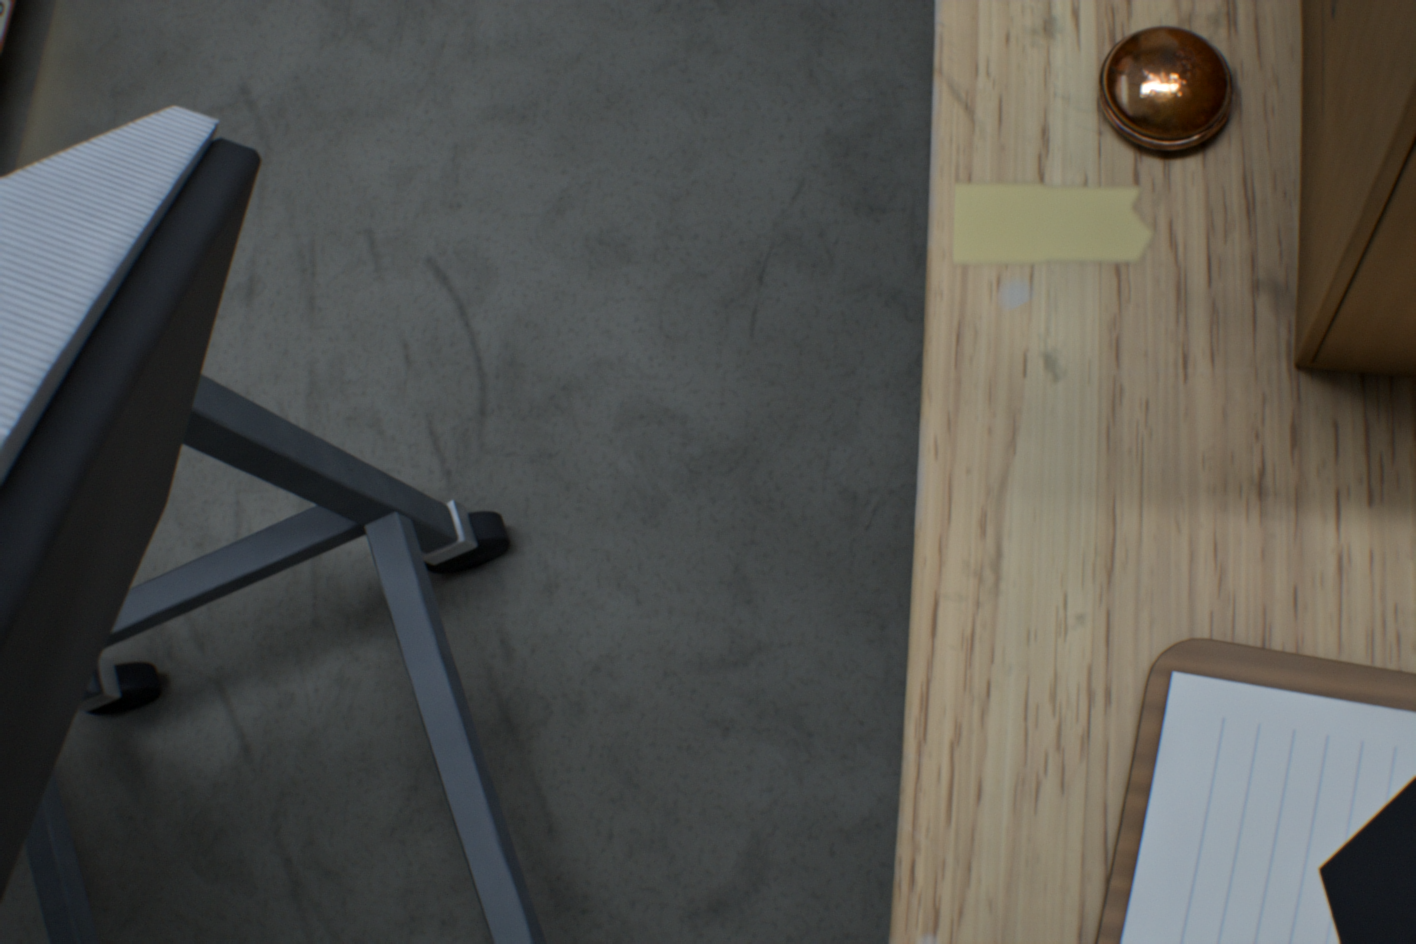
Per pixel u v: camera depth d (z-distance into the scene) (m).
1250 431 0.350
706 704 1.179
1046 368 0.365
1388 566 0.335
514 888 0.972
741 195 1.271
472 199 1.328
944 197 0.380
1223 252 0.361
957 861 0.343
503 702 1.216
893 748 1.139
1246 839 0.325
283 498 1.303
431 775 1.215
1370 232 0.267
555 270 1.294
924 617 0.358
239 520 1.308
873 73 1.271
